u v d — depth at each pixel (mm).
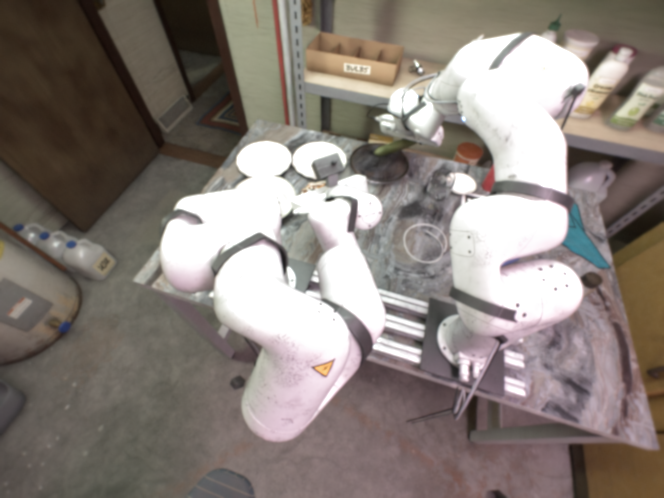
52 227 1837
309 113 1622
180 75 2472
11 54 1315
